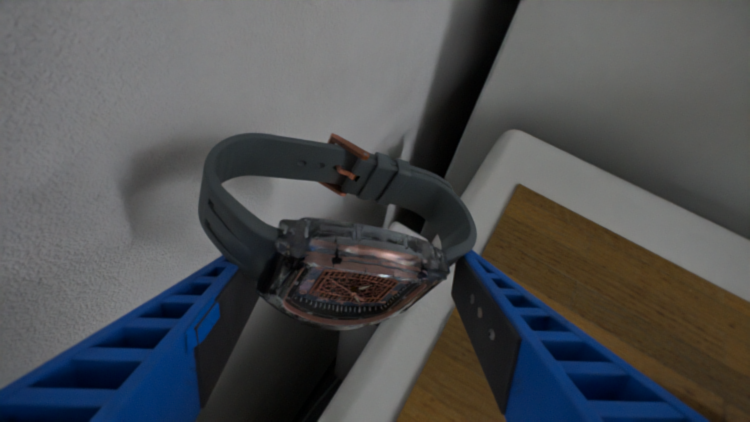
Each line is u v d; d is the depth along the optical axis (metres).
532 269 0.226
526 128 0.356
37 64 0.082
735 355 0.209
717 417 0.187
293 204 0.236
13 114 0.083
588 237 0.246
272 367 0.407
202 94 0.127
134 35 0.097
